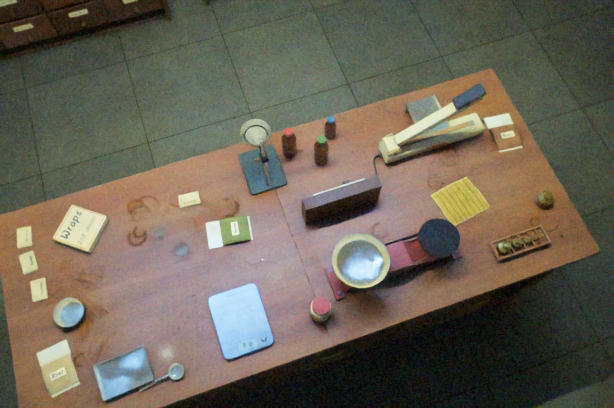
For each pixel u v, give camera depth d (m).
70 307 1.866
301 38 3.393
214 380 1.775
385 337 2.519
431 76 3.278
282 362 1.796
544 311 2.724
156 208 2.012
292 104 3.205
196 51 3.357
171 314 1.859
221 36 3.402
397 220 1.991
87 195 2.034
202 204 2.017
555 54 3.338
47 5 3.035
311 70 3.299
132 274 1.915
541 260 1.930
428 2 3.501
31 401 1.751
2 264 1.931
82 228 1.950
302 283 1.900
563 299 2.748
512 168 2.072
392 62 3.319
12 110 3.196
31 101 3.220
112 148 3.094
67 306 1.867
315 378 2.603
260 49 3.361
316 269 1.920
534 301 2.744
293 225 1.984
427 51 3.351
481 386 2.586
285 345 1.818
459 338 2.674
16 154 3.081
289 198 2.026
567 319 2.708
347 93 3.233
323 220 1.992
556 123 3.148
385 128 2.142
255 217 1.997
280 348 1.814
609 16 3.451
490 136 2.125
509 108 2.176
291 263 1.928
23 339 1.828
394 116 2.163
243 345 1.800
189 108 3.197
